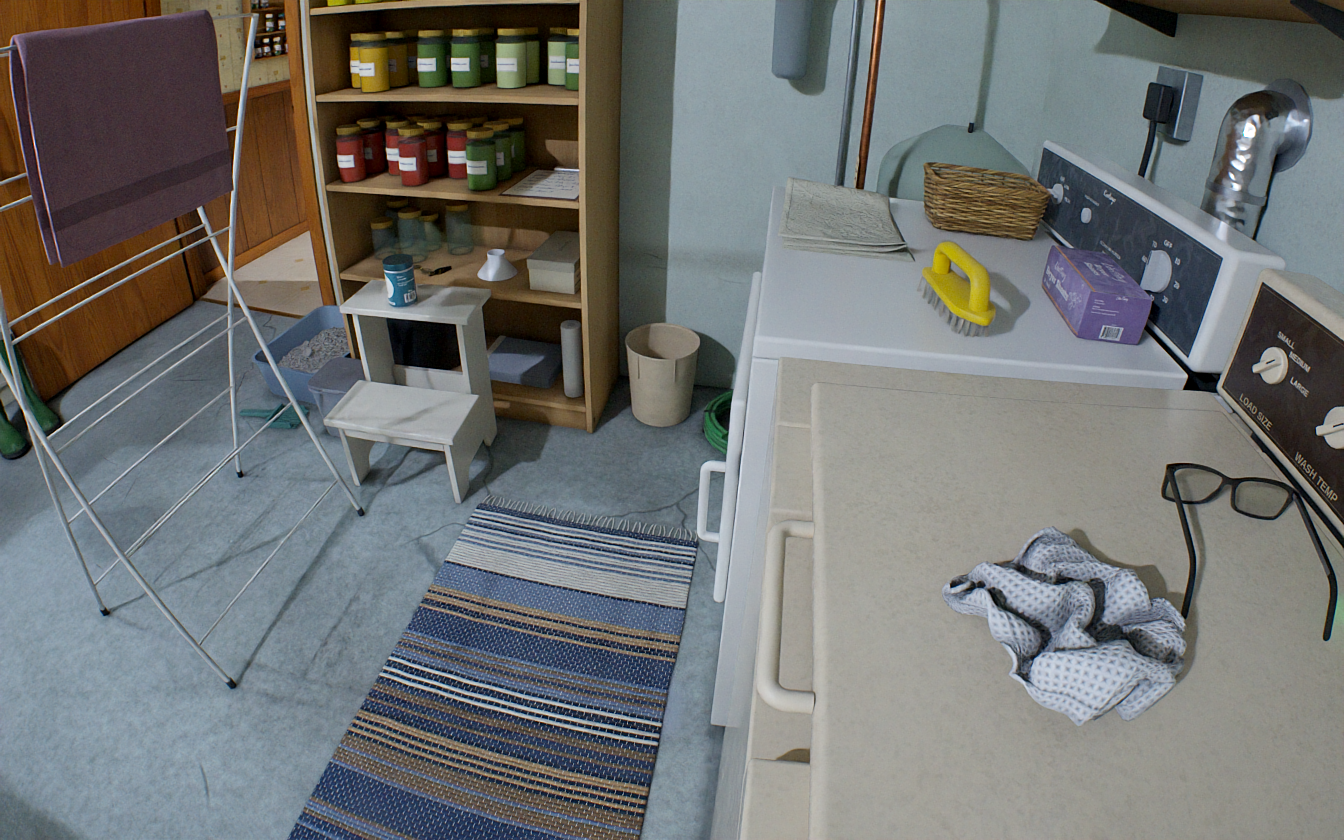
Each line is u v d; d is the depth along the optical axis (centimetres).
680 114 190.9
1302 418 47.1
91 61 66.7
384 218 200.2
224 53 260.7
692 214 202.9
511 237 213.5
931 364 70.9
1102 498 44.4
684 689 117.2
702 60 183.6
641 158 197.9
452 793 89.3
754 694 34.3
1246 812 19.5
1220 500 43.0
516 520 158.7
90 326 189.0
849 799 24.3
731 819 34.0
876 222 112.3
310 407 193.6
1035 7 163.6
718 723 107.0
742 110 188.0
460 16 185.5
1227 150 76.4
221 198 275.2
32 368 159.8
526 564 145.0
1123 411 56.0
